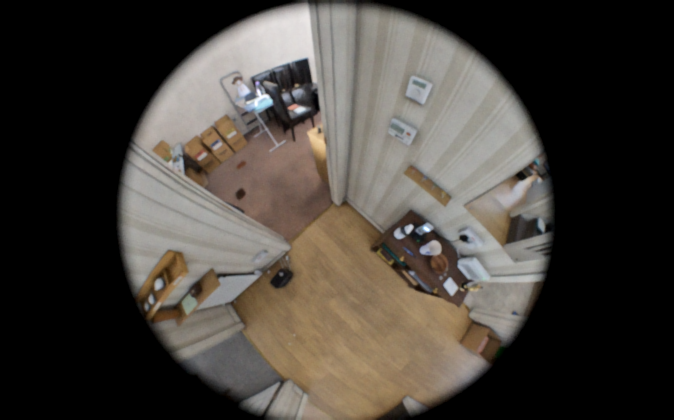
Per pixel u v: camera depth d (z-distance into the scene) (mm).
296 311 1397
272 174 2133
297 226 1785
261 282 1525
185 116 1508
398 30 265
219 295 1015
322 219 1809
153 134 1225
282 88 2272
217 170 2276
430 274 786
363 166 1090
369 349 1204
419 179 685
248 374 1052
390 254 1222
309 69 2329
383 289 1459
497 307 1187
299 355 1194
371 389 990
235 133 2156
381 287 1469
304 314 1384
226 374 1012
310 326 1330
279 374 1082
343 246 1669
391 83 466
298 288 1498
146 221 305
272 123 2724
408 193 905
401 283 1471
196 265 658
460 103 334
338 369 1121
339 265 1586
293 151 2310
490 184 427
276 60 1869
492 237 544
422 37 242
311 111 2115
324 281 1522
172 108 1244
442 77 313
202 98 1528
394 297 1417
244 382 993
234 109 2106
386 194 1117
